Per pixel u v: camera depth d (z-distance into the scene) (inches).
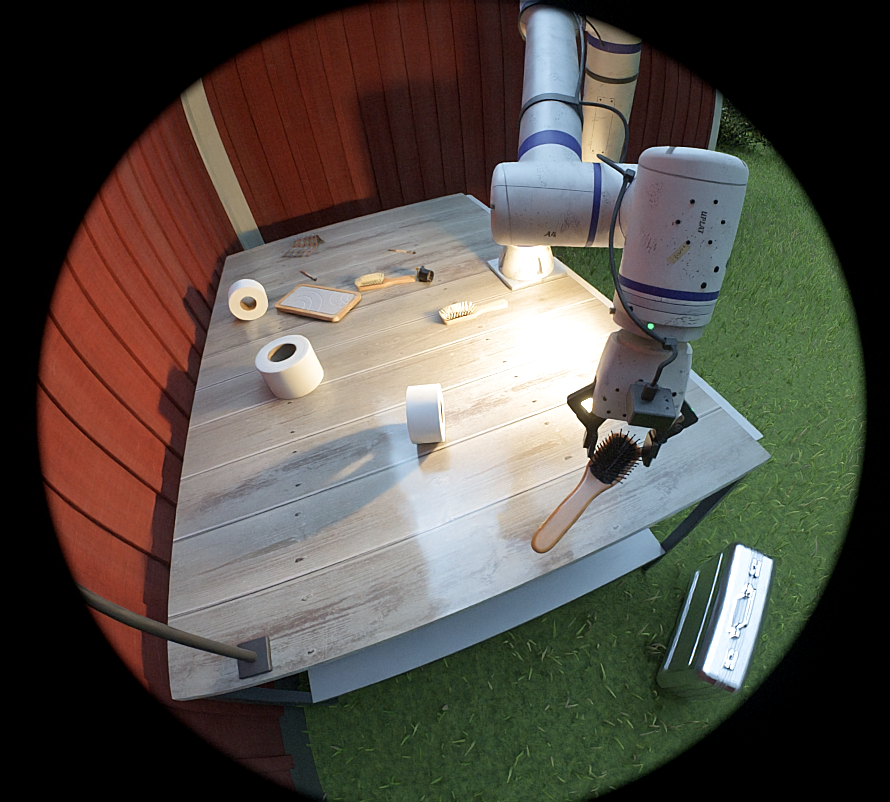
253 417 37.41
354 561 26.45
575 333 41.00
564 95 16.70
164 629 15.13
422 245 59.98
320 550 27.23
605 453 18.56
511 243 17.99
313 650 22.56
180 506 30.89
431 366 39.77
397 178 95.97
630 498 27.45
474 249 57.10
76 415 24.46
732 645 32.81
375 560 26.36
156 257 44.96
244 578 26.15
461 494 29.22
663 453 29.69
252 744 30.19
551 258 48.24
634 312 13.44
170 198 52.90
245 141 77.22
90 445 25.86
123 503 27.86
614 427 31.98
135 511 29.06
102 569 22.76
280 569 26.46
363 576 25.66
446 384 37.69
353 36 68.25
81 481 23.67
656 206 11.37
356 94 78.38
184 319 49.32
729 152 190.44
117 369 32.07
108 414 29.19
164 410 38.55
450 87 83.51
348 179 91.98
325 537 27.91
